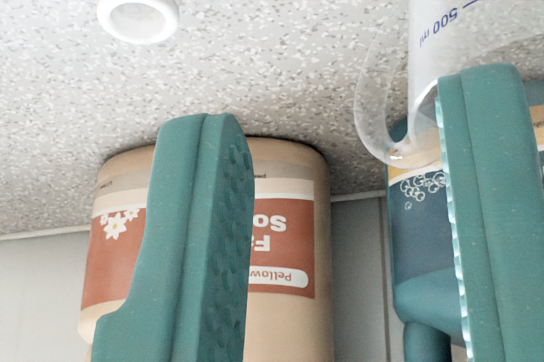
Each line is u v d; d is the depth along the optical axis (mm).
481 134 104
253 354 420
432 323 415
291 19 390
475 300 90
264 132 483
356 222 553
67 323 583
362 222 552
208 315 100
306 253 453
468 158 103
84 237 613
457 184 101
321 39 403
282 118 469
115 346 98
